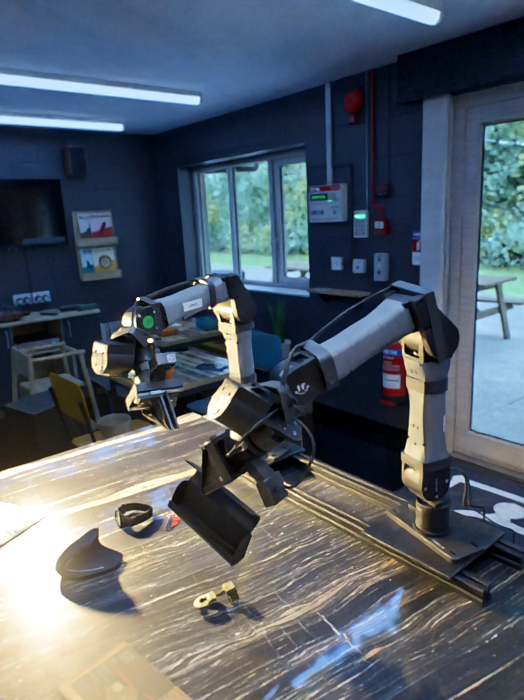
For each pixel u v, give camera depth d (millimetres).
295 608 880
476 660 762
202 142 4655
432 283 3121
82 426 2921
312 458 792
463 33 2647
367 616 855
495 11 2367
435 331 858
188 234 5211
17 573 1005
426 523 977
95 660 775
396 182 3249
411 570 959
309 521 1127
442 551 932
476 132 2897
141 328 1096
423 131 2982
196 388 2661
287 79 3375
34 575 997
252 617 865
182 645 815
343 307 3769
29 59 2716
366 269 3546
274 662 776
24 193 4513
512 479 3030
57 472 1409
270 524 1123
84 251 4967
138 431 1658
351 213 3536
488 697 704
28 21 2215
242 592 924
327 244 3772
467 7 2303
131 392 1063
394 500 1134
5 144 4433
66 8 2102
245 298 1254
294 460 1363
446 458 940
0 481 1375
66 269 4907
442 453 938
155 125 4761
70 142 4760
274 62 2986
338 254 3711
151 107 4002
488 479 3027
